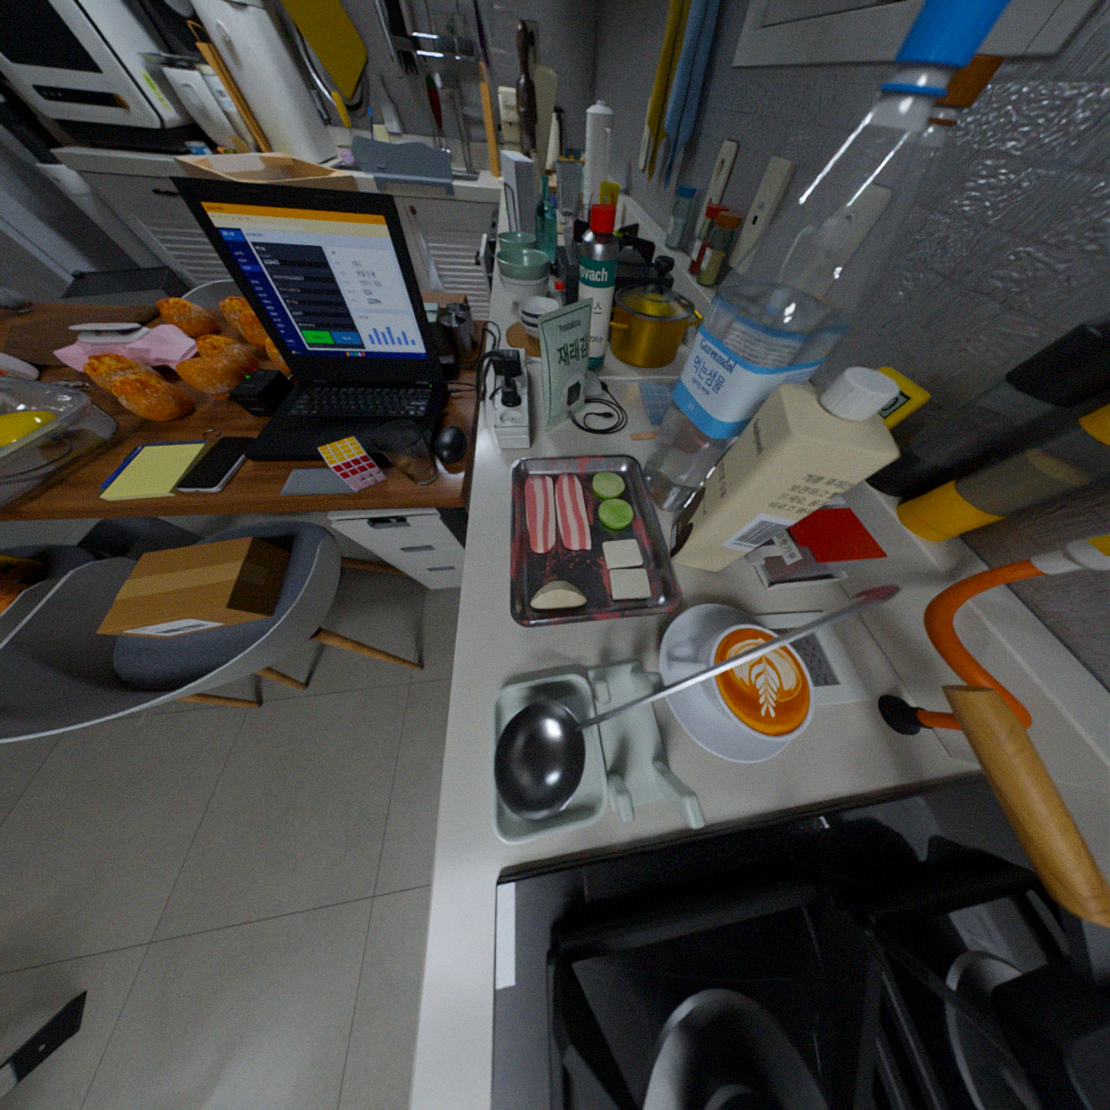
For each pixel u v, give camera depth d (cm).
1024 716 17.5
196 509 43.7
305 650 98.8
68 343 60.9
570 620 25.9
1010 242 22.2
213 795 78.4
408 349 54.9
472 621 27.7
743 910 17.4
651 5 74.7
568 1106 14.5
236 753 83.3
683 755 23.2
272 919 68.0
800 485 17.9
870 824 21.2
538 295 62.6
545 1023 15.7
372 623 105.1
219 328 67.6
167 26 113.1
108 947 64.3
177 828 74.7
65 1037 57.4
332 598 63.2
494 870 19.2
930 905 18.1
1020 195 21.5
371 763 84.3
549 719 22.8
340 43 121.6
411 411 54.2
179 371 48.4
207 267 148.2
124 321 64.4
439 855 19.3
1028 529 22.4
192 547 54.6
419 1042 15.6
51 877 69.0
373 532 64.2
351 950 66.4
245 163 111.2
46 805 75.2
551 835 19.2
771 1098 14.8
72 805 75.5
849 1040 13.6
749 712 19.4
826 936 16.5
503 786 18.3
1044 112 20.3
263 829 75.7
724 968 17.2
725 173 51.4
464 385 63.4
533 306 55.9
